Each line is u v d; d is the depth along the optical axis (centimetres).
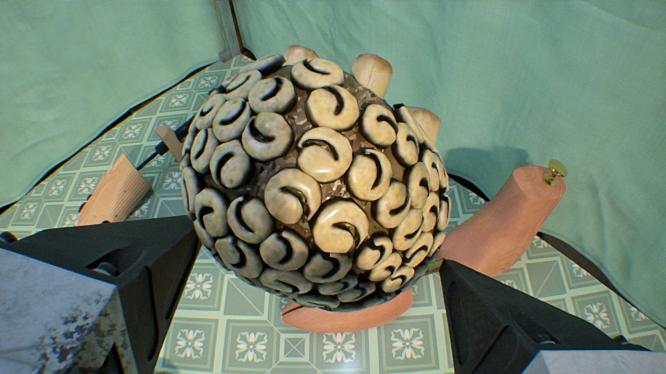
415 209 10.0
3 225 49.8
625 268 36.3
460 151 47.2
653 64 23.2
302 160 8.1
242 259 9.9
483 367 8.8
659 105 24.9
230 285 42.8
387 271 10.5
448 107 43.3
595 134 31.0
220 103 9.1
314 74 8.9
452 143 46.9
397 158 9.4
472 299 10.2
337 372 36.3
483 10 32.3
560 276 40.5
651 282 33.4
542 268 41.5
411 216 10.0
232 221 8.6
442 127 46.1
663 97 24.3
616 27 23.3
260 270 9.2
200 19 63.6
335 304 11.2
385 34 43.8
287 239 8.5
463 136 45.2
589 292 38.8
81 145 59.2
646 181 29.7
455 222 46.3
